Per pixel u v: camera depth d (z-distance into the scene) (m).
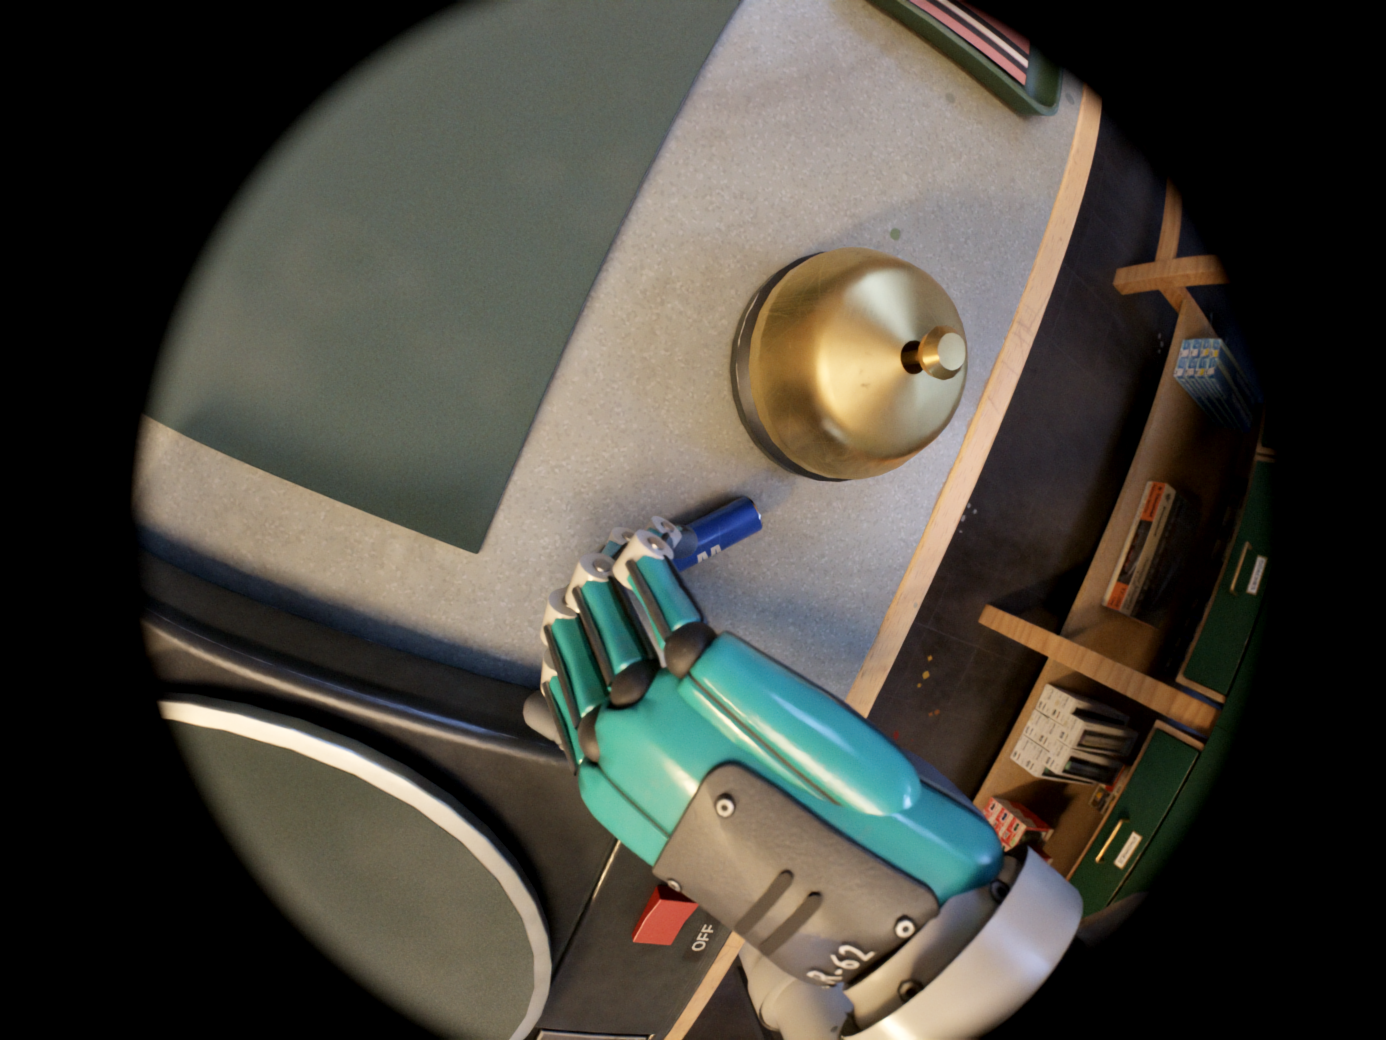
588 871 0.162
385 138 0.134
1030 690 1.601
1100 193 1.316
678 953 0.180
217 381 0.134
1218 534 1.480
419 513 0.160
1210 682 0.820
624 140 0.154
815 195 0.179
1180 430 1.314
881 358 0.145
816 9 0.164
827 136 0.176
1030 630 1.296
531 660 0.183
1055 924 0.058
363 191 0.136
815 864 0.069
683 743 0.077
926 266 0.197
